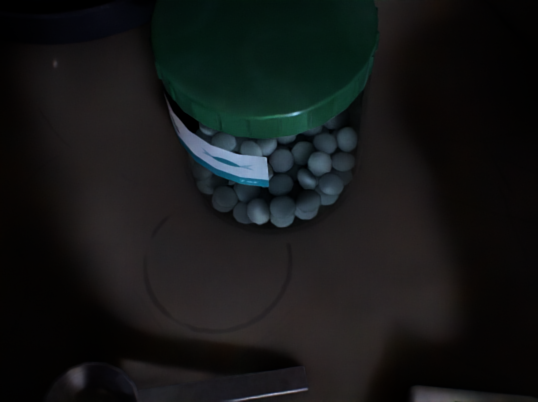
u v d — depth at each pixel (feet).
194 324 1.195
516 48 1.379
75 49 1.407
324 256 1.233
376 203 1.267
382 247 1.236
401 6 1.423
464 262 1.221
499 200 1.262
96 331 1.195
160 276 1.228
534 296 1.196
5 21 1.363
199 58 0.986
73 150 1.324
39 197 1.290
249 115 0.957
